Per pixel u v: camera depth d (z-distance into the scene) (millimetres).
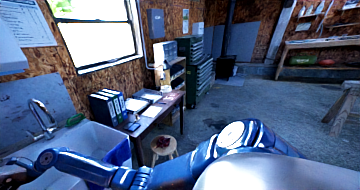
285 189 119
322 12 3727
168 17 2531
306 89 3545
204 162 325
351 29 3688
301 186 120
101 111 1385
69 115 1430
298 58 3859
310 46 3604
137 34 2037
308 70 4133
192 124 2589
